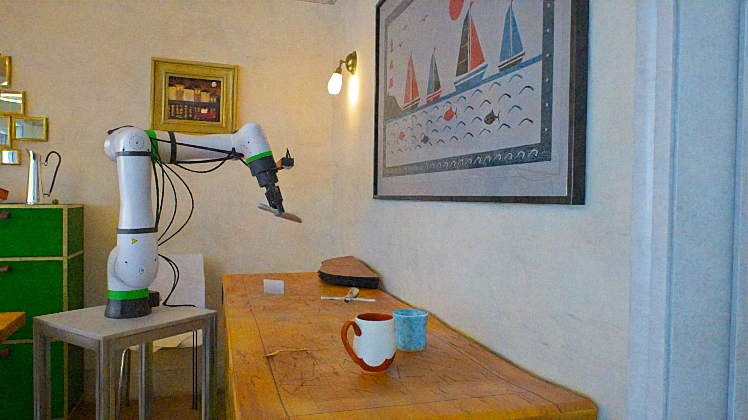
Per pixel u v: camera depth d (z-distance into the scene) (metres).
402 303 1.959
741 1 0.861
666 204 0.844
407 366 1.222
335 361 1.253
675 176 0.840
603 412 0.993
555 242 1.138
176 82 3.046
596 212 1.016
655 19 0.864
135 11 2.984
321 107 3.298
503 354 1.340
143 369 2.174
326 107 3.307
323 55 3.292
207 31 3.096
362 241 2.627
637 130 0.890
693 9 0.838
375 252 2.413
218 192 3.139
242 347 1.356
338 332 1.513
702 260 0.857
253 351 1.323
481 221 1.456
